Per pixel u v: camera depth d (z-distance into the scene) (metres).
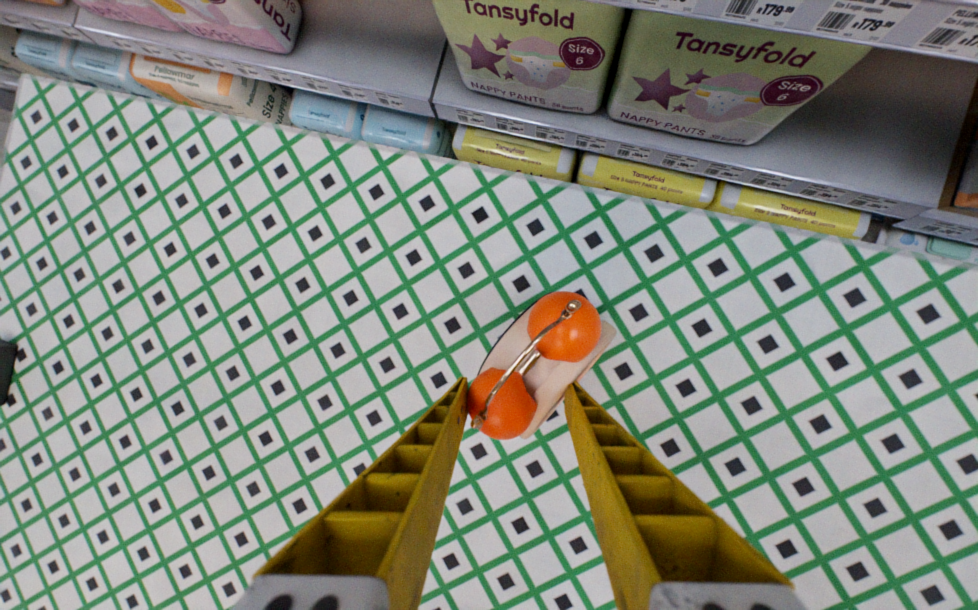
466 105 0.648
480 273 0.258
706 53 0.406
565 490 0.247
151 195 0.298
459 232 0.261
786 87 0.423
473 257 0.259
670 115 0.532
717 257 0.236
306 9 0.696
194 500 0.288
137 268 0.299
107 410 0.300
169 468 0.291
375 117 0.800
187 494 0.288
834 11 0.300
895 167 0.551
